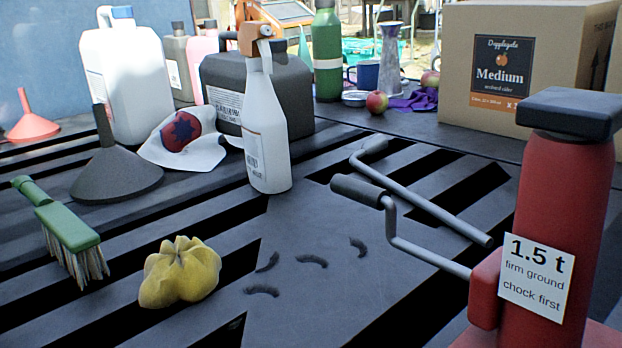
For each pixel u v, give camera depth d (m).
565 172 0.305
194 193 0.778
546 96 0.319
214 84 1.031
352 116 1.192
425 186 0.745
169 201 0.756
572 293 0.337
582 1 0.853
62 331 0.482
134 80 0.991
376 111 1.171
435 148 0.900
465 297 0.490
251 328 0.467
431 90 1.246
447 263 0.439
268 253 0.591
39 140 1.122
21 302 0.532
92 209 0.747
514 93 0.930
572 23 0.807
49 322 0.496
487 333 0.421
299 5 9.047
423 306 0.481
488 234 0.601
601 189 0.308
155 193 0.789
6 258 0.624
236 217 0.688
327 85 1.317
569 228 0.317
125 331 0.476
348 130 1.042
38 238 0.670
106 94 1.006
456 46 1.001
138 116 1.017
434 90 1.248
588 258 0.327
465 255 0.560
